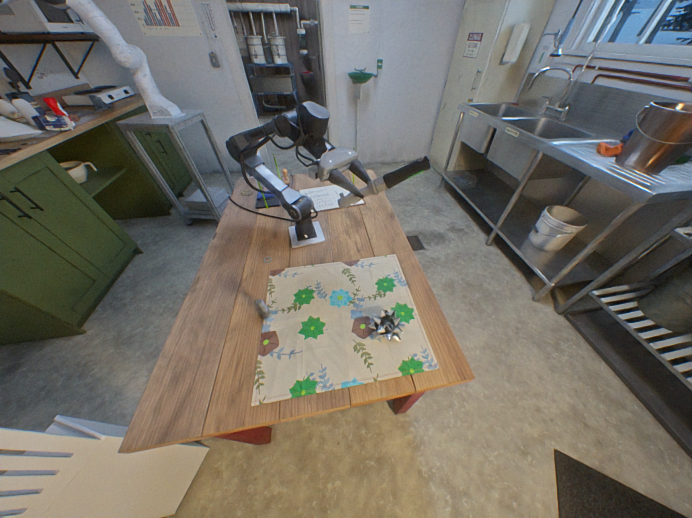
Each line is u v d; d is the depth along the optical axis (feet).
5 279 3.336
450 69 8.059
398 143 9.973
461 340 4.447
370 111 8.852
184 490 2.853
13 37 4.625
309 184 3.885
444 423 3.484
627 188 3.250
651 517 2.782
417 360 1.813
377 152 10.093
